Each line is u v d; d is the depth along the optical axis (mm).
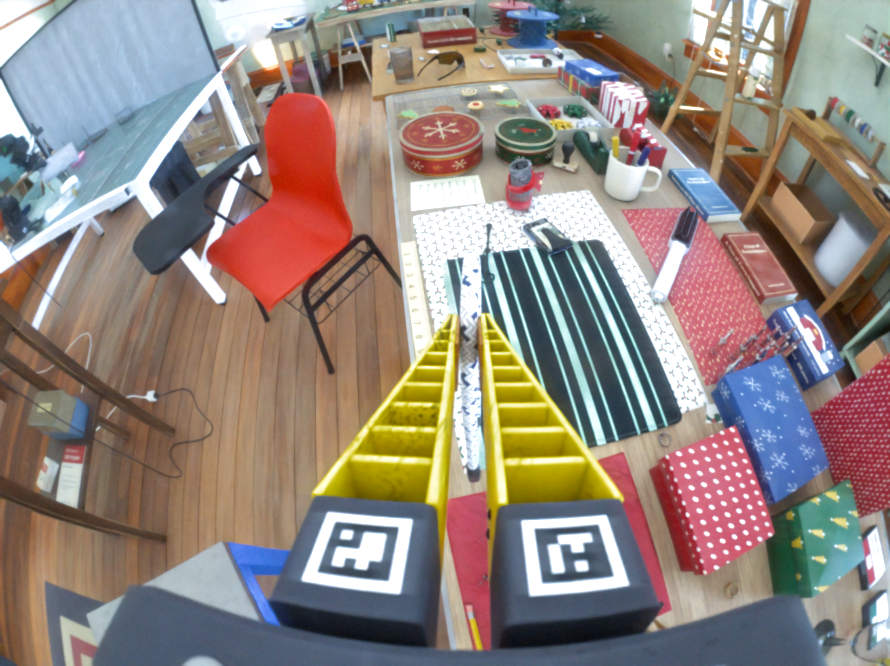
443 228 726
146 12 1189
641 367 531
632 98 844
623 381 523
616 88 882
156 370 1498
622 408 501
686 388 507
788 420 402
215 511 1145
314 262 1110
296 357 1474
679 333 559
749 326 550
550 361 552
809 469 357
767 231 1664
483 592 394
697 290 601
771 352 518
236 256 1177
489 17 3176
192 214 1046
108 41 1210
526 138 777
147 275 1874
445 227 727
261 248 1196
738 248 621
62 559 970
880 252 1049
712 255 643
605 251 660
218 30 2731
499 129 806
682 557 368
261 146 2517
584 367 541
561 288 622
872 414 306
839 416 375
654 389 510
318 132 1015
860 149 975
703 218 695
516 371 111
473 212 744
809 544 278
